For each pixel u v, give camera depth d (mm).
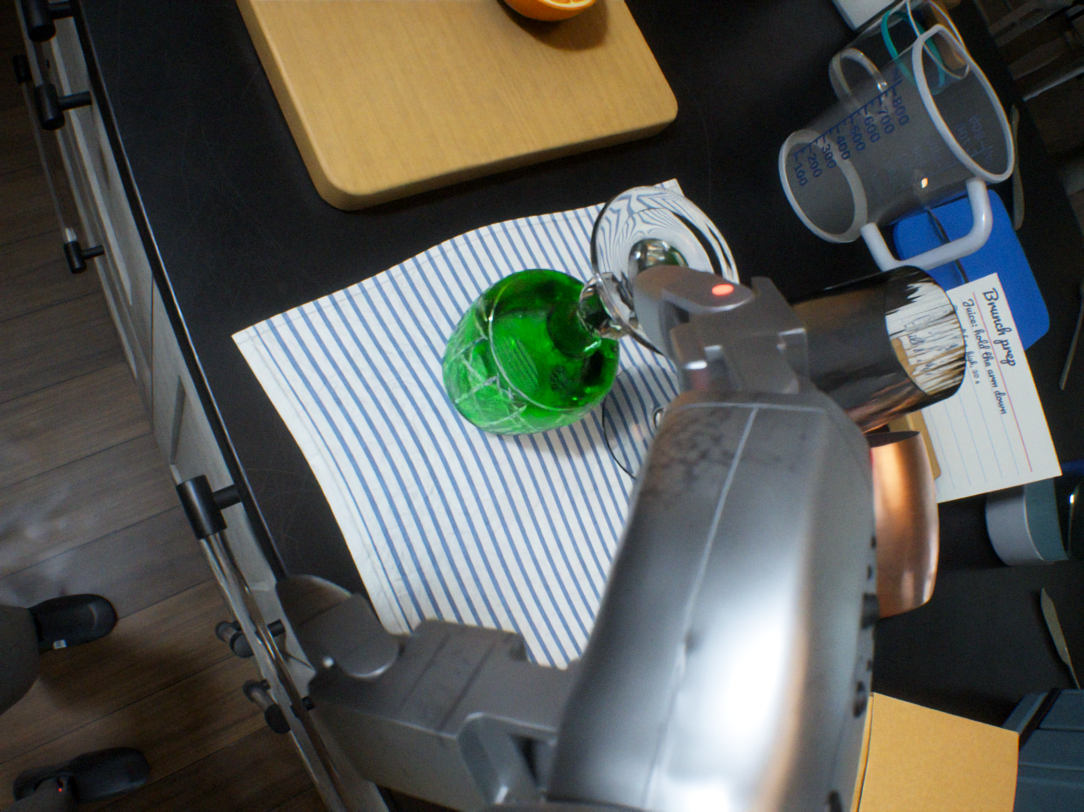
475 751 123
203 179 339
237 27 362
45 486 1024
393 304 373
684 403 133
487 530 373
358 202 363
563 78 433
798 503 105
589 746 94
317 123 350
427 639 139
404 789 137
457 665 131
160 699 1042
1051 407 695
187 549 1111
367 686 131
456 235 400
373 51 374
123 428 1099
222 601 1120
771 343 149
